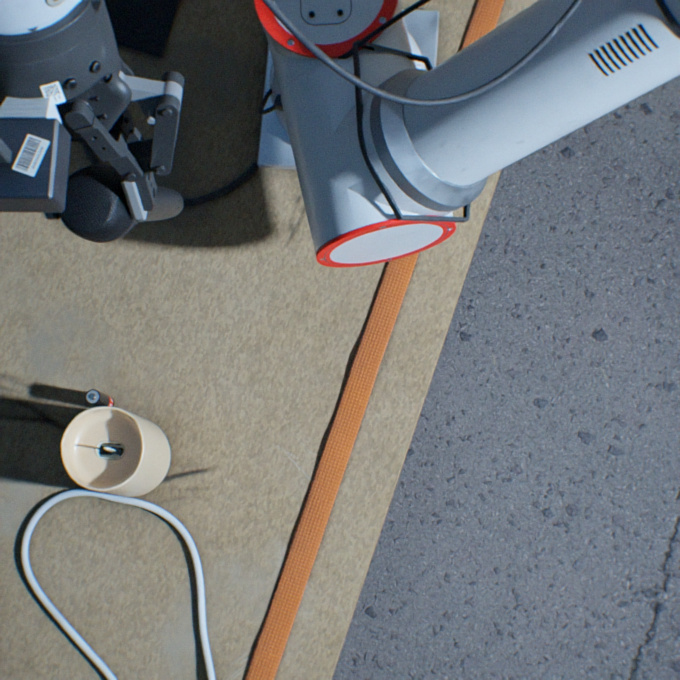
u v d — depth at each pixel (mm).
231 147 1217
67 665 1143
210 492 1159
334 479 1148
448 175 932
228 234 1202
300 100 998
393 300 1172
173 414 1175
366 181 953
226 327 1186
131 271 1204
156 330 1191
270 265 1192
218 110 1225
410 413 1155
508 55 851
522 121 866
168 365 1184
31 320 1204
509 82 853
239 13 1241
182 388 1179
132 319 1195
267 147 1197
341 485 1149
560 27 741
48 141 608
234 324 1185
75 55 618
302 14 991
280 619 1130
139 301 1198
